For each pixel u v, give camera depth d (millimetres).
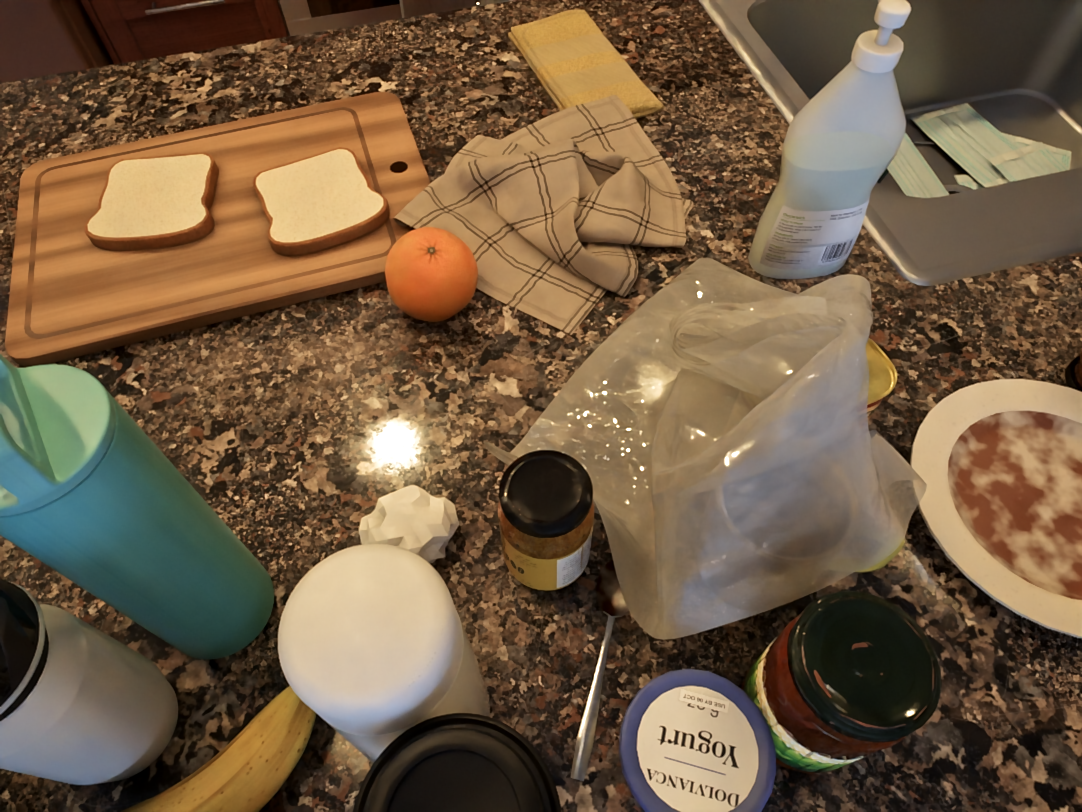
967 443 547
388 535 472
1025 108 1094
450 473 550
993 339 609
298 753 422
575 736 449
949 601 490
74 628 364
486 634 484
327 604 304
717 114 779
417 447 563
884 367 497
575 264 639
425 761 291
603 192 672
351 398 589
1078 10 1019
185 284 639
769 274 647
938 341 609
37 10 1736
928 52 1023
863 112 515
